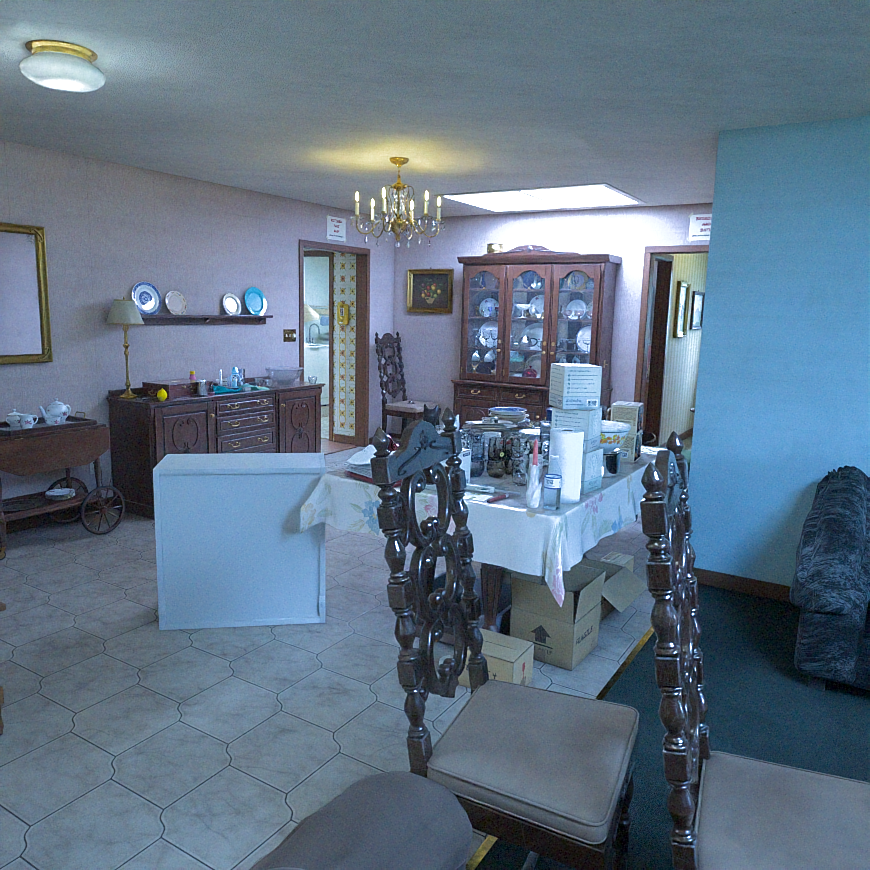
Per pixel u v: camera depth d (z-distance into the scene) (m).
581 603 3.041
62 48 2.702
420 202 6.554
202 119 3.776
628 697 2.864
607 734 1.746
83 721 2.610
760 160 3.661
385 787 1.283
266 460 3.462
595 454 3.021
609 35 2.495
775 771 1.619
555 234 6.915
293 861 1.092
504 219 7.173
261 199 6.197
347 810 1.204
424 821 1.251
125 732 2.549
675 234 6.336
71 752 2.429
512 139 4.050
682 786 1.319
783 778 1.591
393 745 2.513
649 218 6.435
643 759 2.468
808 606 2.875
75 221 4.823
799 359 3.684
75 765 2.362
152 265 5.360
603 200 6.263
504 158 4.563
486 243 7.311
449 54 2.721
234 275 6.036
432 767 1.623
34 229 4.568
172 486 3.264
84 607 3.577
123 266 5.160
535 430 3.981
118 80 3.142
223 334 6.006
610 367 6.799
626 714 1.842
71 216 4.796
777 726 2.687
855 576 2.859
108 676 2.926
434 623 1.741
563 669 3.076
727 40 2.514
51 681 2.877
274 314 6.478
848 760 2.490
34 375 4.704
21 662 3.021
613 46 2.597
